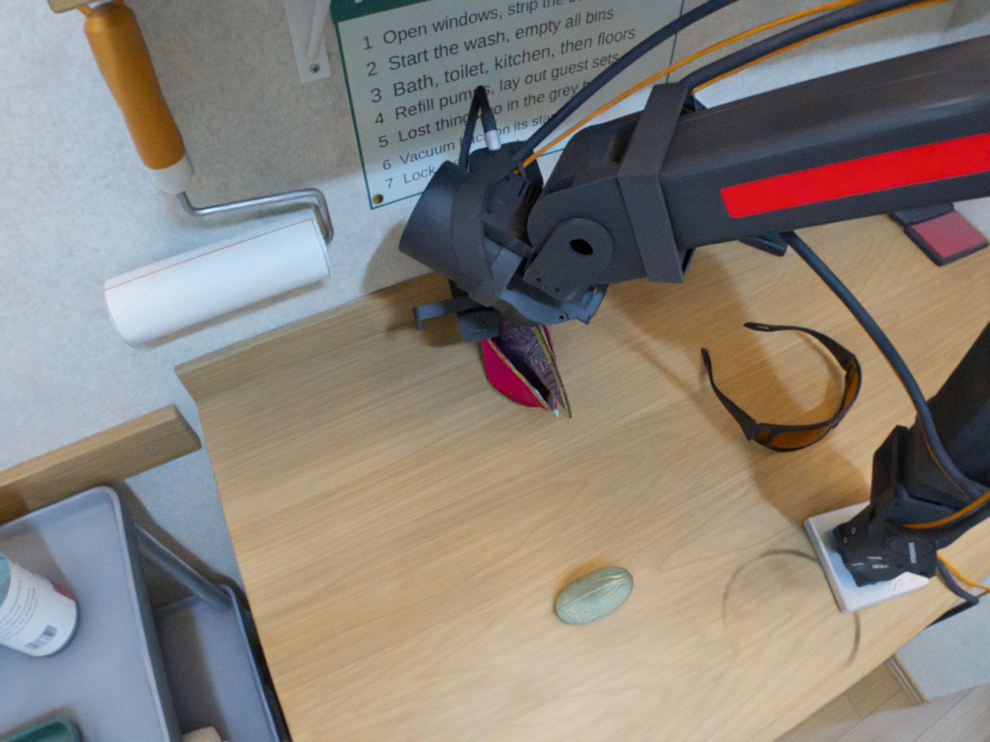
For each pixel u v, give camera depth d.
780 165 0.246
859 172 0.235
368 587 0.503
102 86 0.359
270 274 0.465
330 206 0.516
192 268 0.447
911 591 0.488
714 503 0.545
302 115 0.443
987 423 0.307
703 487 0.554
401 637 0.480
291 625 0.484
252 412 0.595
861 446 0.576
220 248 0.457
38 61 0.328
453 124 0.506
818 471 0.562
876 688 1.205
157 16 0.345
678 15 0.516
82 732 0.477
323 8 0.314
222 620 0.855
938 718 1.159
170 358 0.558
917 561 0.412
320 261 0.477
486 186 0.343
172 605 0.842
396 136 0.491
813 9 0.285
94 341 0.503
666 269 0.305
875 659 0.464
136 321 0.438
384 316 0.632
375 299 0.610
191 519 0.773
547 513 0.540
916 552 0.403
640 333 0.651
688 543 0.524
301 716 0.445
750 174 0.255
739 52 0.275
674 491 0.552
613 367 0.627
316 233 0.475
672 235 0.290
